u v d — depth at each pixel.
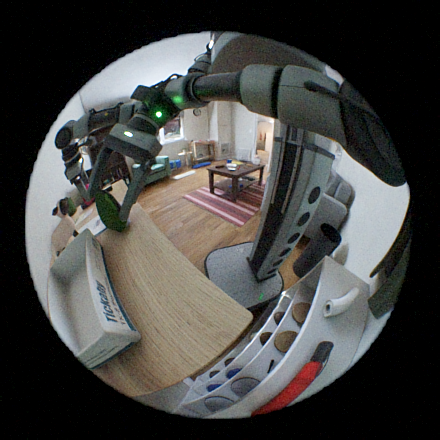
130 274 0.132
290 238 0.361
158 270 0.142
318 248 0.587
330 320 0.135
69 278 0.085
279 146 0.266
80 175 0.148
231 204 1.646
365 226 0.310
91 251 0.100
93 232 0.195
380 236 0.156
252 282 0.593
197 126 3.026
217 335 0.085
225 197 1.802
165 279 0.132
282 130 0.231
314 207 0.286
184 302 0.112
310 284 0.369
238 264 0.685
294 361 0.090
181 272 0.141
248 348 0.337
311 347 0.102
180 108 0.131
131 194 0.153
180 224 1.365
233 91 0.070
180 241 1.168
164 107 0.123
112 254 0.155
